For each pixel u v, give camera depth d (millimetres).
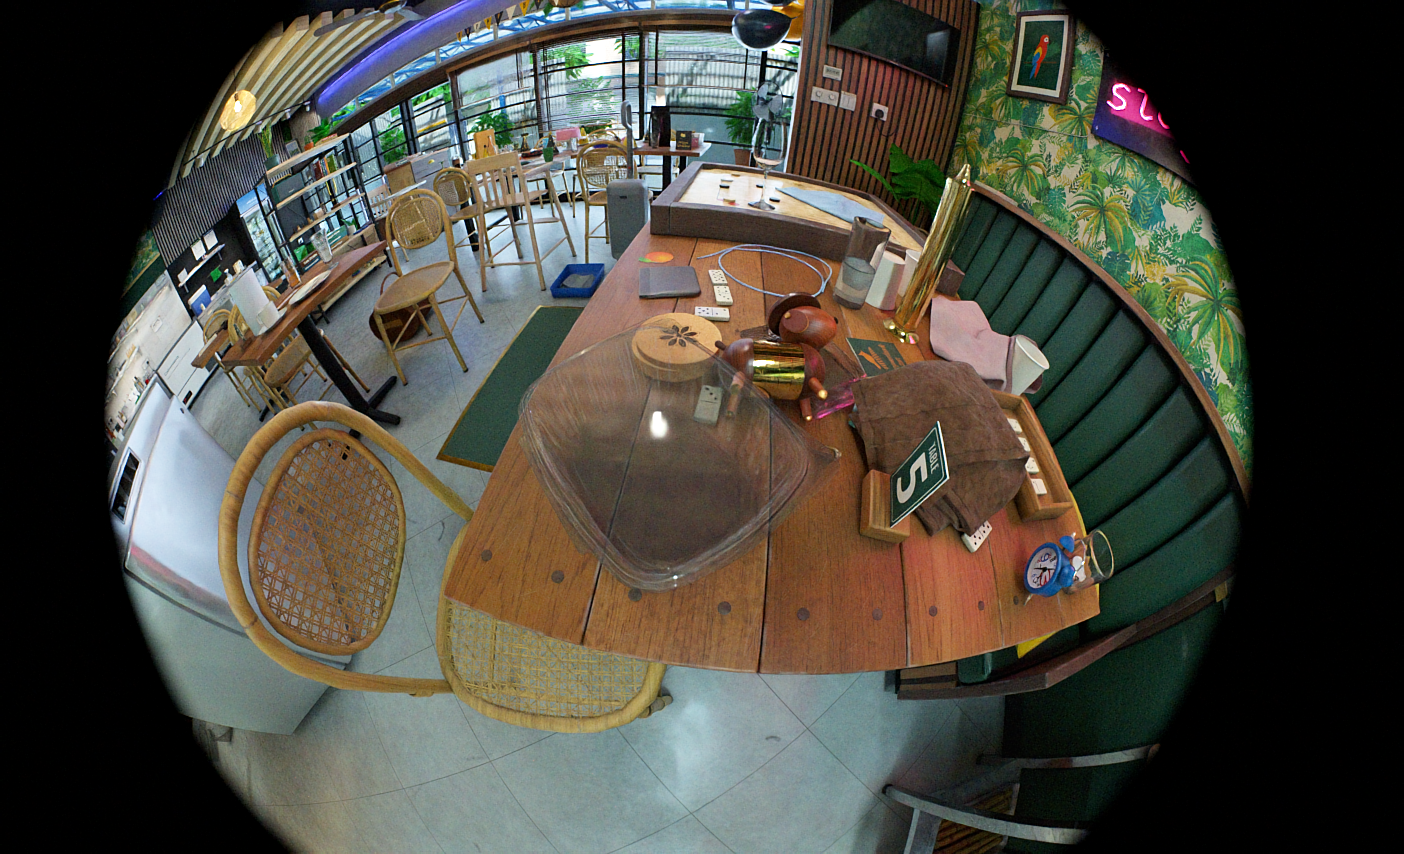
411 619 785
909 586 245
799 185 972
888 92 990
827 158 1421
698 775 597
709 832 476
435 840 310
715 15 1493
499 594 236
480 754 566
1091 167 304
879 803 472
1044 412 684
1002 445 263
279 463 212
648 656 217
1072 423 571
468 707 653
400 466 1134
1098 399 474
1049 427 657
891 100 1016
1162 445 230
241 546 368
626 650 219
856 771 562
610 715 391
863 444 341
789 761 612
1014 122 575
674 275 530
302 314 610
